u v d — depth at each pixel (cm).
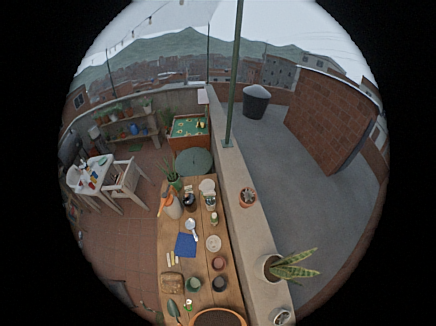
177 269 55.6
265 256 36.7
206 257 65.4
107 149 191.0
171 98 219.8
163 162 227.3
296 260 25.2
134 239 122.2
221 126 113.2
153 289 82.6
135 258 104.4
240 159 84.5
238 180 72.0
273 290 31.7
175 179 87.8
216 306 41.4
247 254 44.1
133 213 148.2
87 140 199.3
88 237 88.0
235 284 52.4
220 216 84.2
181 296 43.5
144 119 232.0
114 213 138.6
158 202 169.2
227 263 61.8
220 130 108.2
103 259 79.8
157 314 54.8
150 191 180.0
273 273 27.7
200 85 221.7
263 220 55.4
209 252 66.1
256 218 56.1
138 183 186.7
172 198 67.6
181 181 102.4
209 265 60.2
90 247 78.2
